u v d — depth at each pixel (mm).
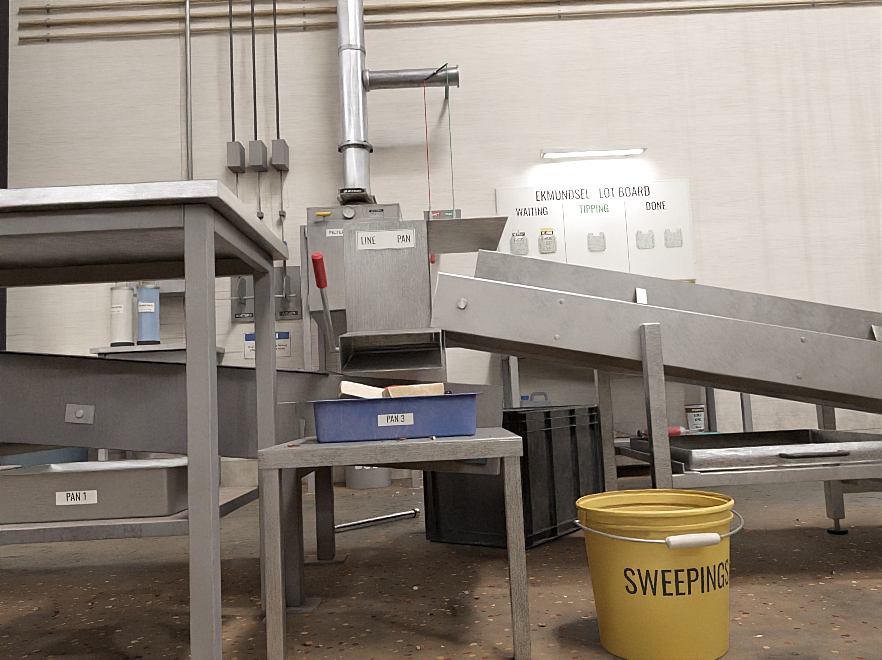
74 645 1520
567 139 4668
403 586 1870
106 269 1690
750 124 4682
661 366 1727
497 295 1786
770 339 1778
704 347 1775
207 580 1171
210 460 1190
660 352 1730
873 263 4597
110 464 1464
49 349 4526
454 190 4633
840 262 4597
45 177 4632
